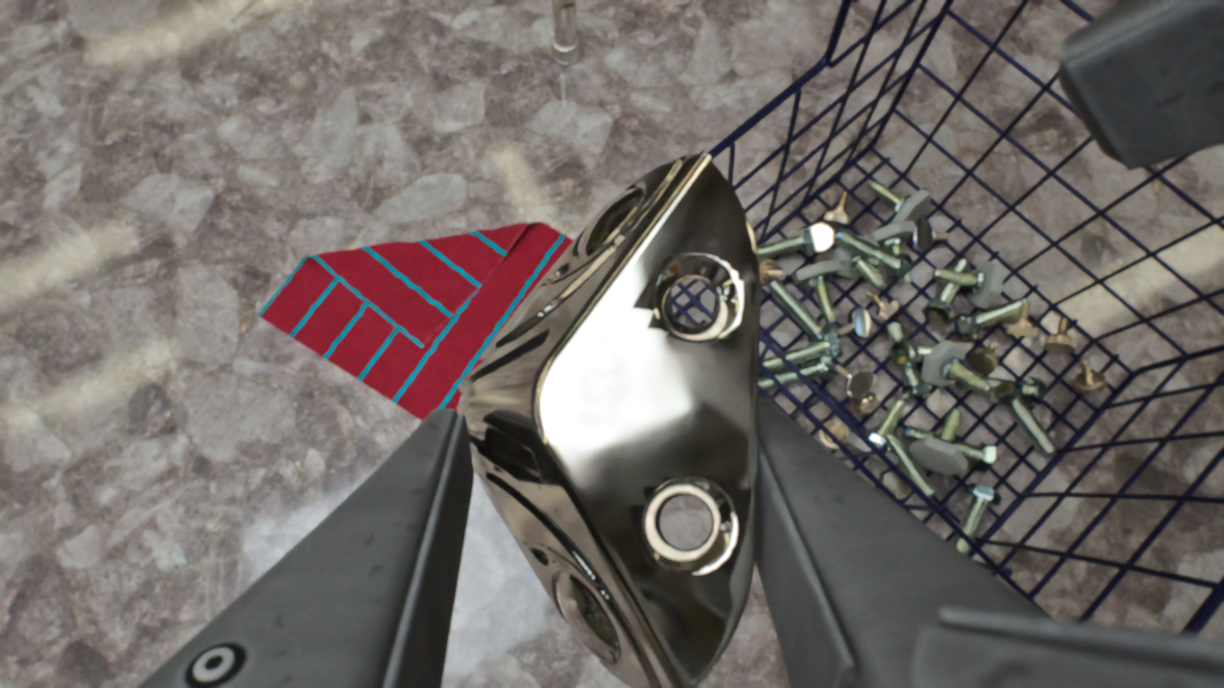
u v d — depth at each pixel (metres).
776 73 0.587
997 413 0.503
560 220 0.543
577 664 0.450
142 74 0.577
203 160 0.554
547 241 0.536
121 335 0.511
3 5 0.596
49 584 0.459
